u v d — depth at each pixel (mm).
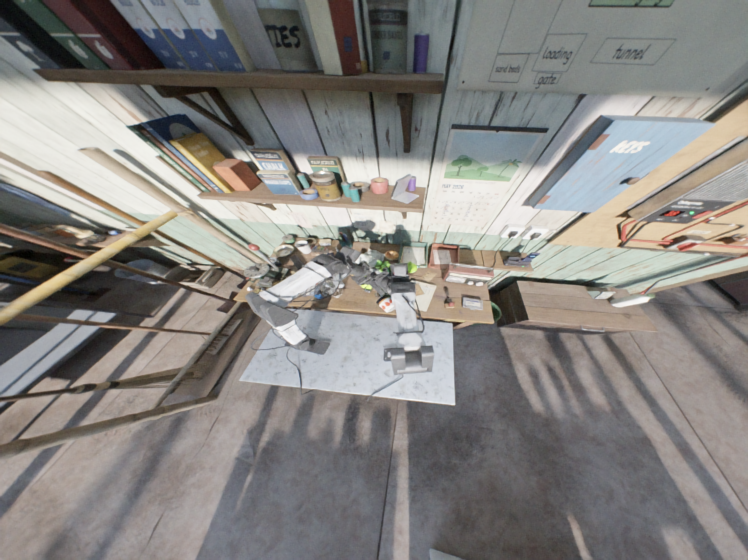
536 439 1085
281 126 565
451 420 1136
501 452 1048
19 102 570
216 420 1125
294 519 890
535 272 1301
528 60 395
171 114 562
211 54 343
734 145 478
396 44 347
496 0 333
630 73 399
